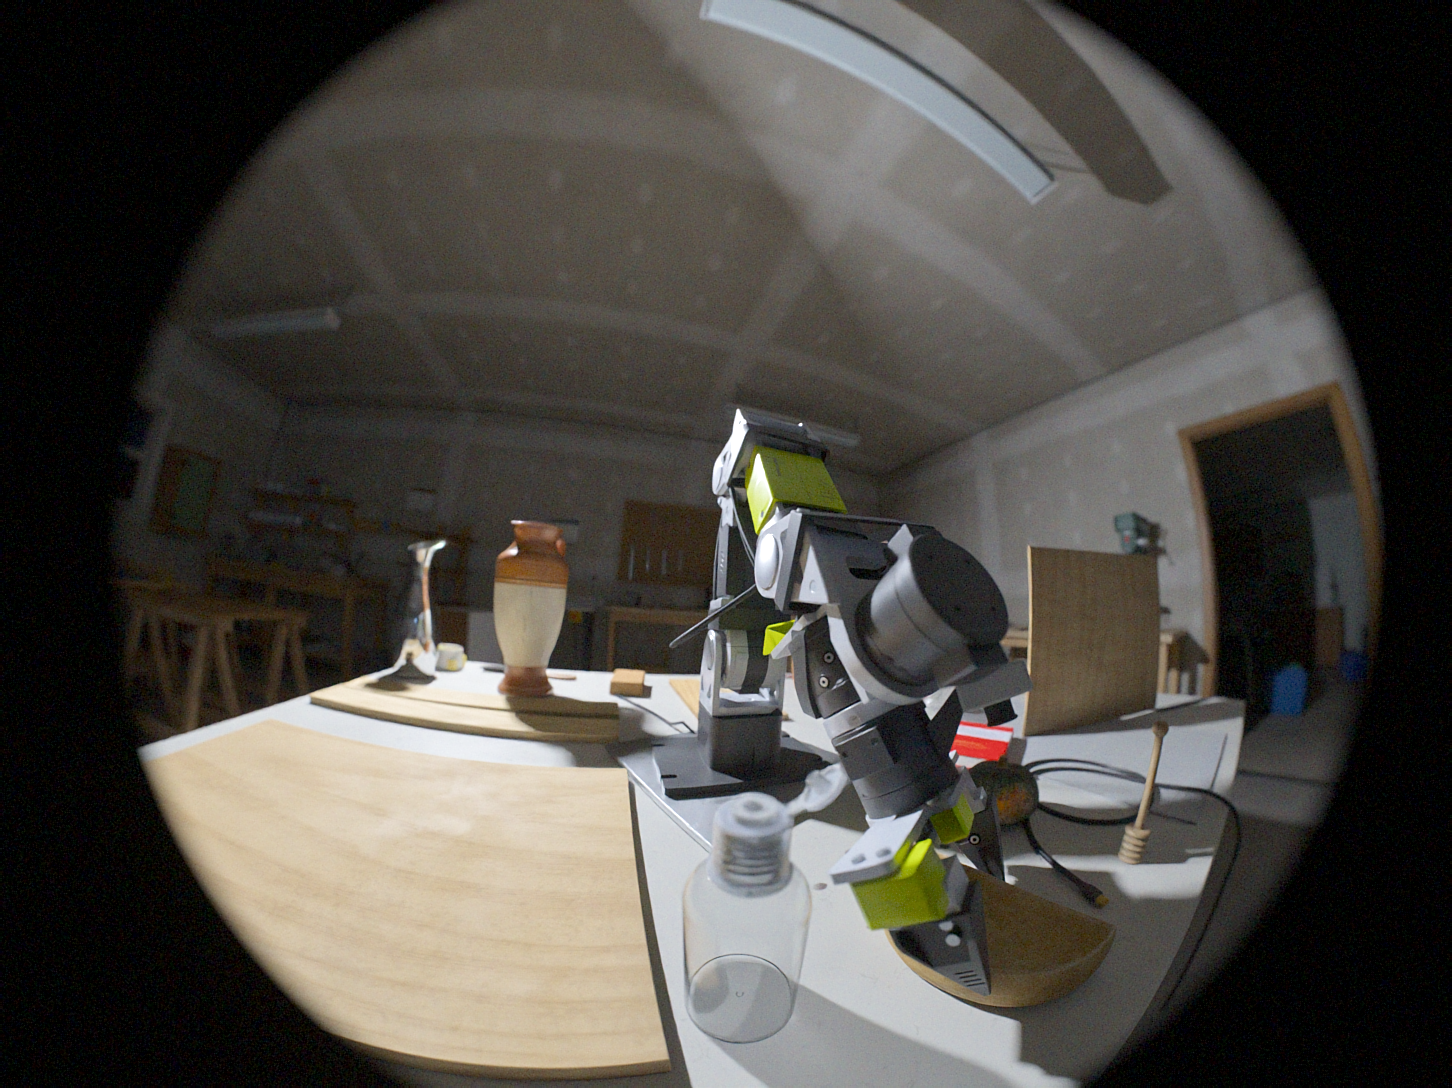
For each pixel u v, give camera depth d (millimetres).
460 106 551
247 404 1575
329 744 199
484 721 369
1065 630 421
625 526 3329
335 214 737
